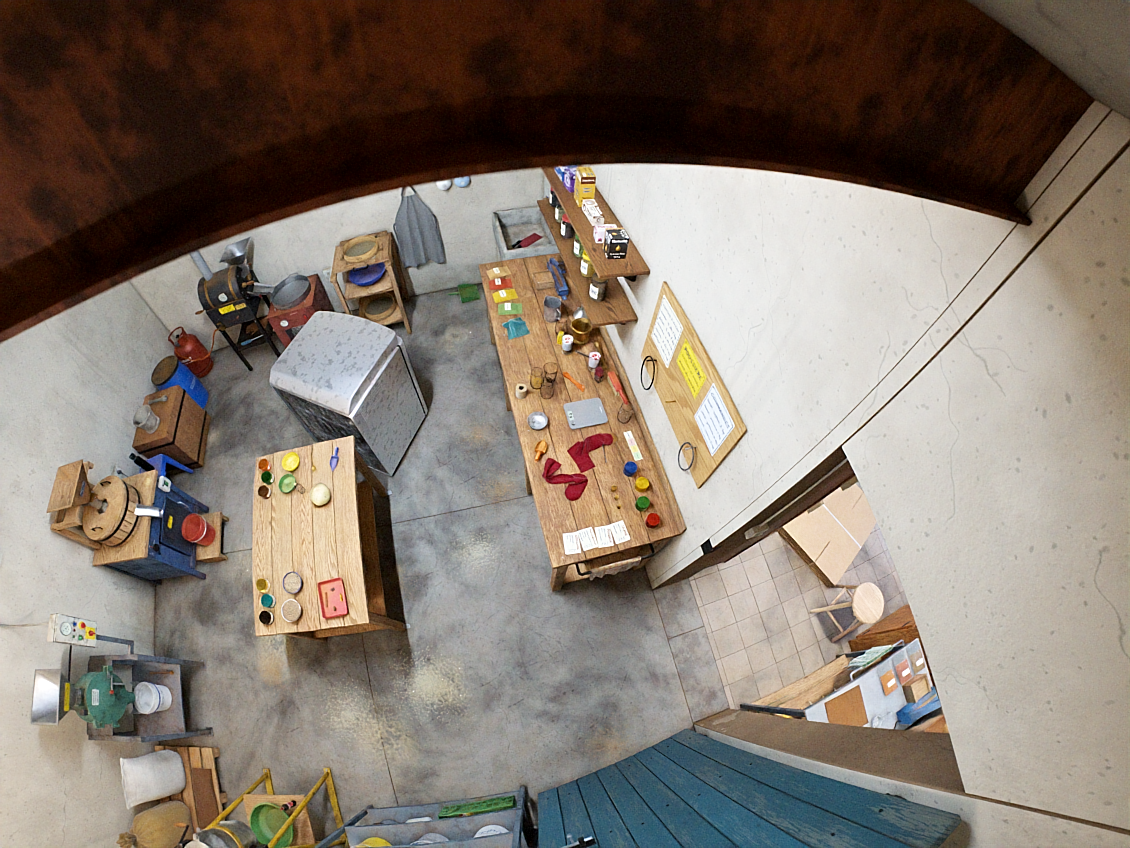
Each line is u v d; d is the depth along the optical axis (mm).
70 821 1051
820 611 2633
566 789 2043
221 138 195
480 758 2237
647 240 1829
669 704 2443
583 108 262
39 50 95
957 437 621
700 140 286
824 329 953
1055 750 367
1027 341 438
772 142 306
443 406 3458
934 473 690
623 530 2140
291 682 2352
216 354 3688
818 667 2527
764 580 2858
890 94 256
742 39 218
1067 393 384
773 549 2973
